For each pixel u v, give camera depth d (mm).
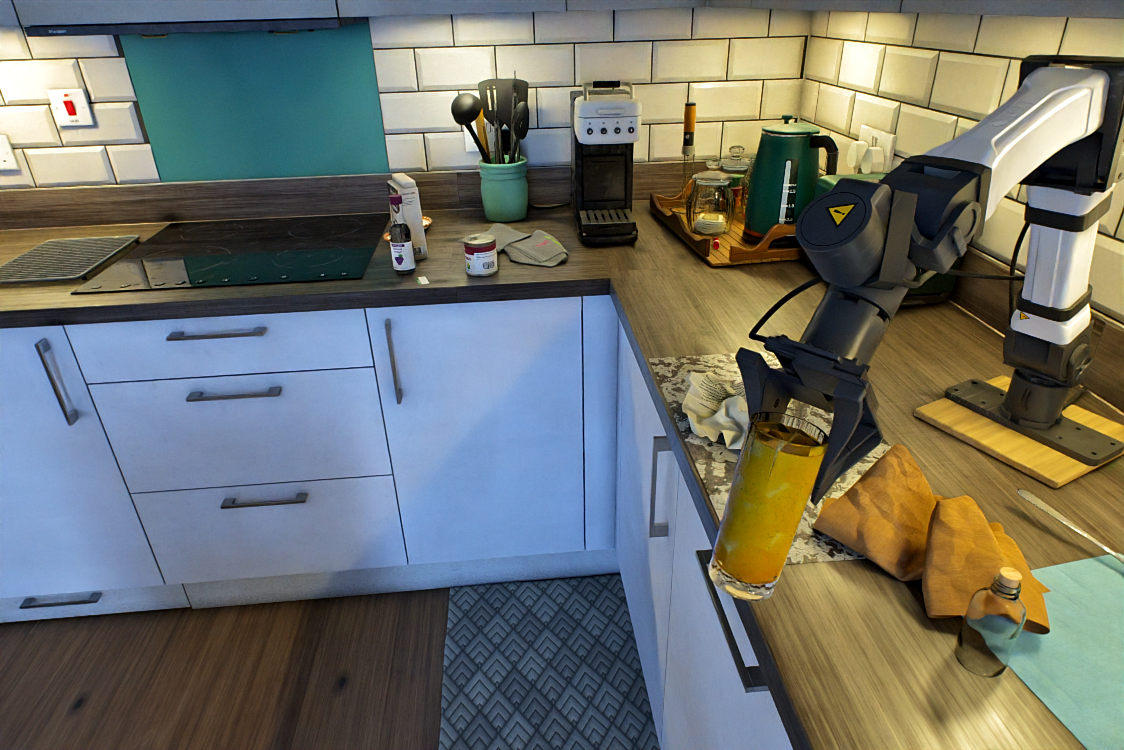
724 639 848
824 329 563
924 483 738
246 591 1879
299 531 1722
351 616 1858
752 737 762
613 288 1416
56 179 1844
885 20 1483
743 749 798
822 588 686
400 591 1929
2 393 1481
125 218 1897
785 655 618
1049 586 681
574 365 1575
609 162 1667
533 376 1578
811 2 978
